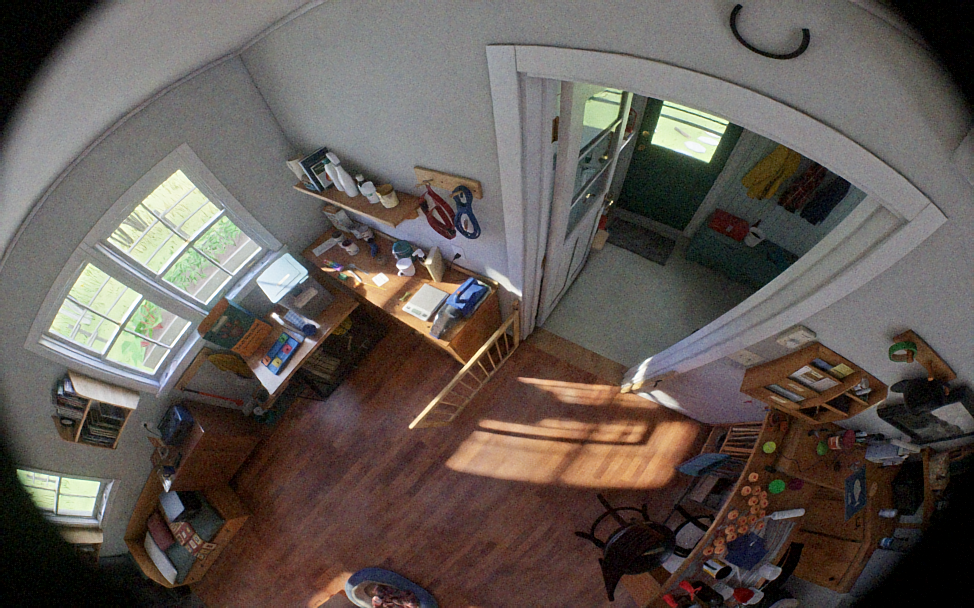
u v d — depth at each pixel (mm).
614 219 2869
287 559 1137
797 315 539
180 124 722
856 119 164
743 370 914
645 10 238
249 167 1204
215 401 1590
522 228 970
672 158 2060
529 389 2002
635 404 1849
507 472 1664
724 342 850
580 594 998
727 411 1318
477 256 1377
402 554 1286
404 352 2239
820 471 601
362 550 1287
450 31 426
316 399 1914
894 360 309
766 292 677
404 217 1106
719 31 207
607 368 2028
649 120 1872
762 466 788
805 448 700
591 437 1753
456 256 1440
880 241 259
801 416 700
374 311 2477
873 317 357
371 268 1698
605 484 1538
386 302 1550
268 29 513
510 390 2009
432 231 1399
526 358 2140
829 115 198
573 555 1230
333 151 1179
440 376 2108
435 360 2184
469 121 670
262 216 1451
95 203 516
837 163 240
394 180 1147
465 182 895
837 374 540
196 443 1127
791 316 557
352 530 1391
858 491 421
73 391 446
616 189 2721
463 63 502
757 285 2175
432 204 1167
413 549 1316
